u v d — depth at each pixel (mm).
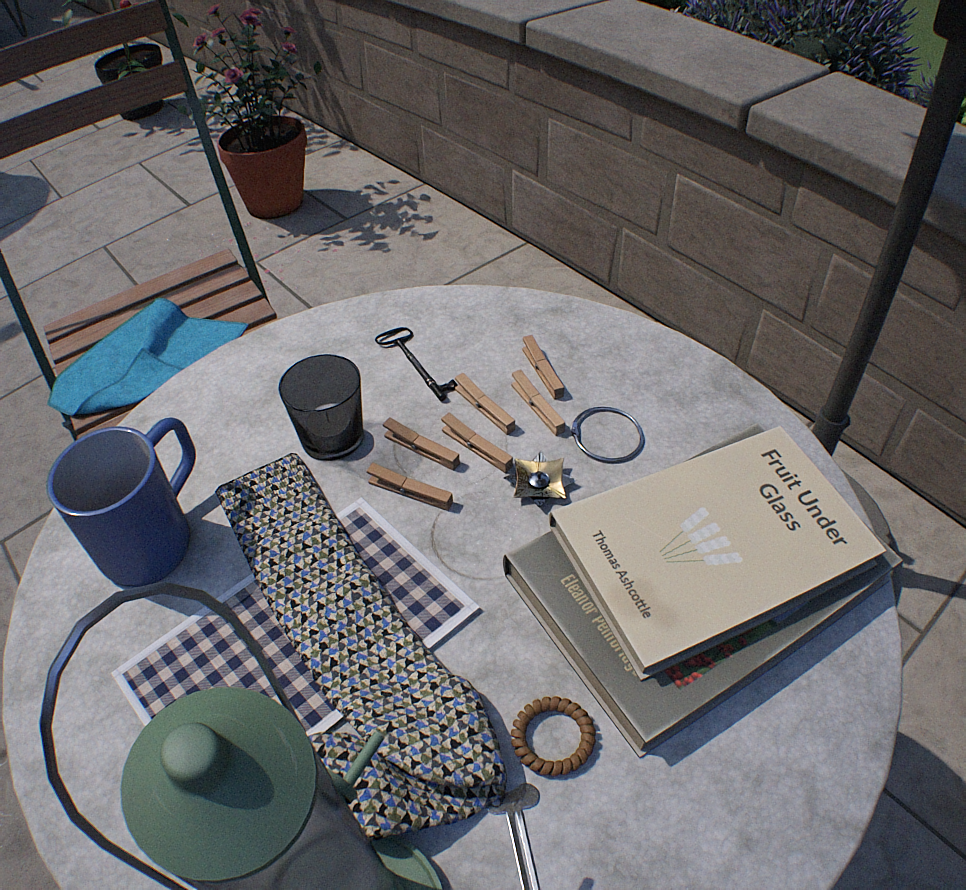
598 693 512
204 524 613
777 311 1596
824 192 1350
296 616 542
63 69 3344
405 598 562
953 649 1289
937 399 1385
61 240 2245
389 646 527
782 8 1838
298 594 554
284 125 2110
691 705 477
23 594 567
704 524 546
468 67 1918
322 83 2509
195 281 1300
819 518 547
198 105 1232
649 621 496
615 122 1656
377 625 538
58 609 559
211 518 617
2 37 3885
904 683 1253
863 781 464
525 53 1738
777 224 1478
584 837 451
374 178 2393
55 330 1213
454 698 488
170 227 2252
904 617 1342
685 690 484
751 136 1380
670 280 1794
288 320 782
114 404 1077
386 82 2227
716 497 562
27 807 455
